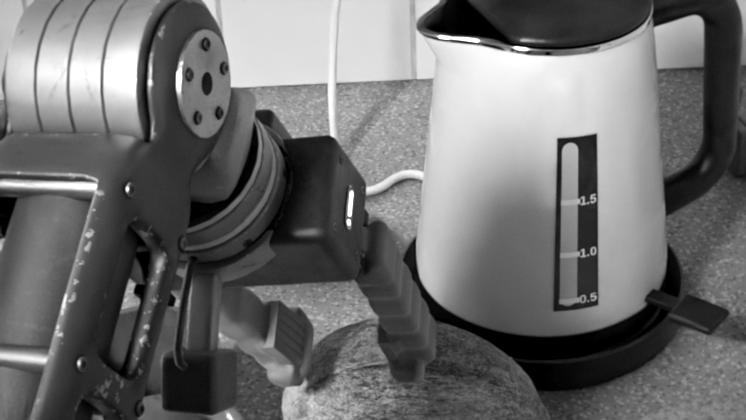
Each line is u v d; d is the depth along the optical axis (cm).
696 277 102.2
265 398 93.5
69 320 49.0
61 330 48.8
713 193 110.5
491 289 91.8
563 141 86.5
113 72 52.6
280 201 62.2
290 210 62.1
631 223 90.7
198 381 60.6
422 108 121.8
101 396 50.2
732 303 99.7
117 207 50.9
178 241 54.7
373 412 79.7
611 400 92.3
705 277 102.2
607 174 88.2
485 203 89.6
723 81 96.0
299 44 123.6
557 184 87.7
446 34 86.1
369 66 124.9
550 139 86.6
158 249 54.0
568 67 84.8
